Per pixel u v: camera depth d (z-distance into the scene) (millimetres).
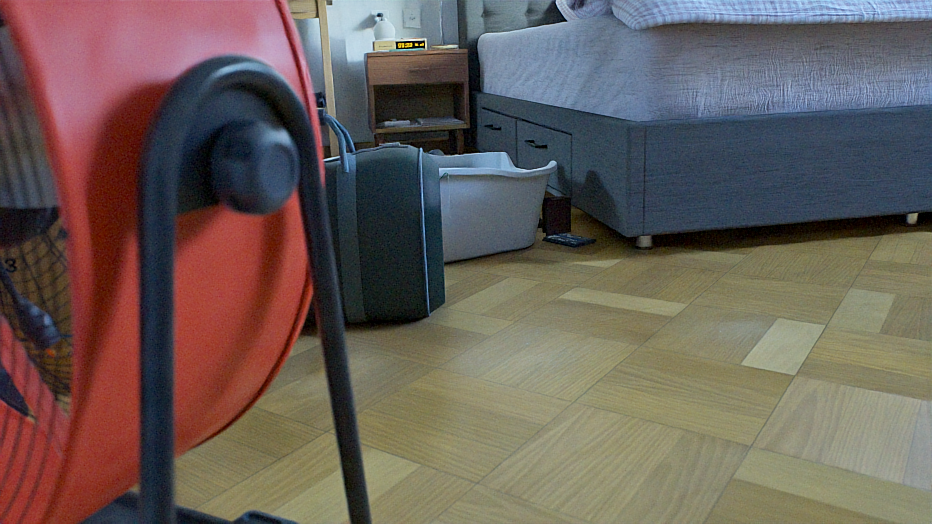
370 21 3719
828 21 1727
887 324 1338
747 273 1672
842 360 1195
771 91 1815
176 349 487
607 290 1593
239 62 451
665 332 1343
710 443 961
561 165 2267
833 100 1853
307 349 1332
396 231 1365
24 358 571
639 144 1744
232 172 441
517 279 1697
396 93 3769
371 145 3856
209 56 480
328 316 579
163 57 446
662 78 1773
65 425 577
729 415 1032
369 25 3723
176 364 494
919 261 1709
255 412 1098
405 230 1366
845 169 1857
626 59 1812
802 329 1331
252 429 1047
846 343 1261
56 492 448
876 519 795
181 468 953
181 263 465
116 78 413
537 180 1899
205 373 534
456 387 1154
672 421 1021
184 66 460
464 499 861
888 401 1053
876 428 981
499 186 1834
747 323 1371
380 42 3471
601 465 920
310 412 1091
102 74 405
